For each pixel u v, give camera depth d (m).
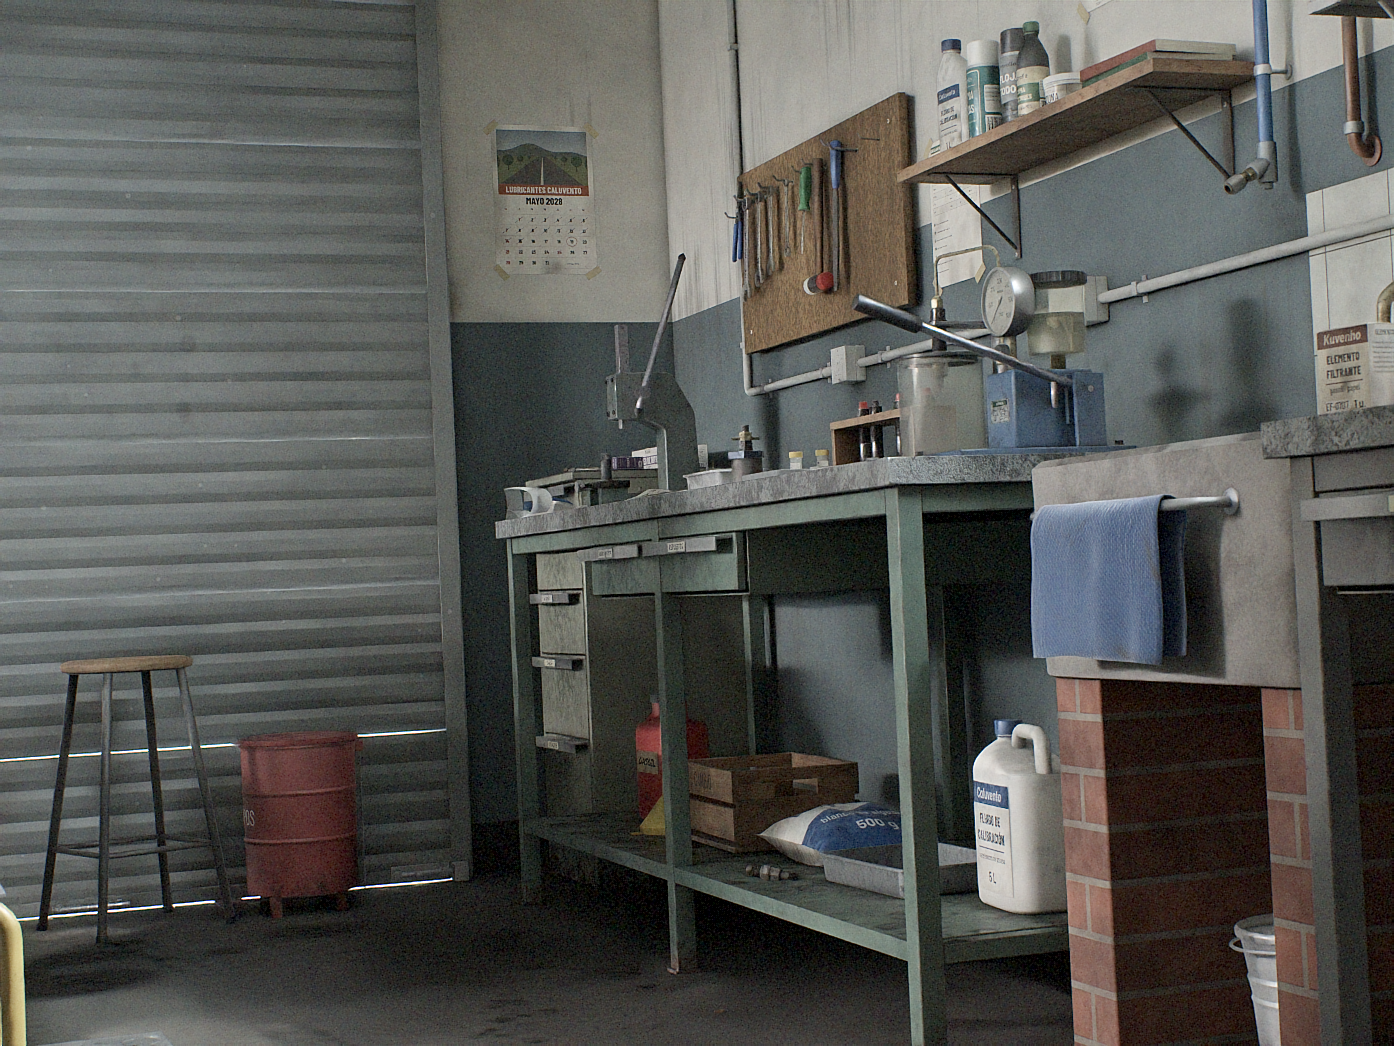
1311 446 2.317
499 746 5.749
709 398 5.716
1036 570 2.875
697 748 4.888
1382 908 2.510
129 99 5.459
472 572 5.743
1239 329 3.470
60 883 5.290
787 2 5.140
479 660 5.740
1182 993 2.977
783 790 4.682
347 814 5.146
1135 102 3.536
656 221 5.961
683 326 5.884
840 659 4.979
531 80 5.854
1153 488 2.756
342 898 5.135
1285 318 3.356
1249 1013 3.013
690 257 5.815
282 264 5.571
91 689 5.339
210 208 5.510
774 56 5.225
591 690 5.274
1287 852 2.565
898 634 3.151
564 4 5.895
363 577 5.586
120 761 5.343
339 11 5.652
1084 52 3.887
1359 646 2.514
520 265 5.822
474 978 4.156
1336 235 3.198
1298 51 3.304
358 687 5.561
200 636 5.430
